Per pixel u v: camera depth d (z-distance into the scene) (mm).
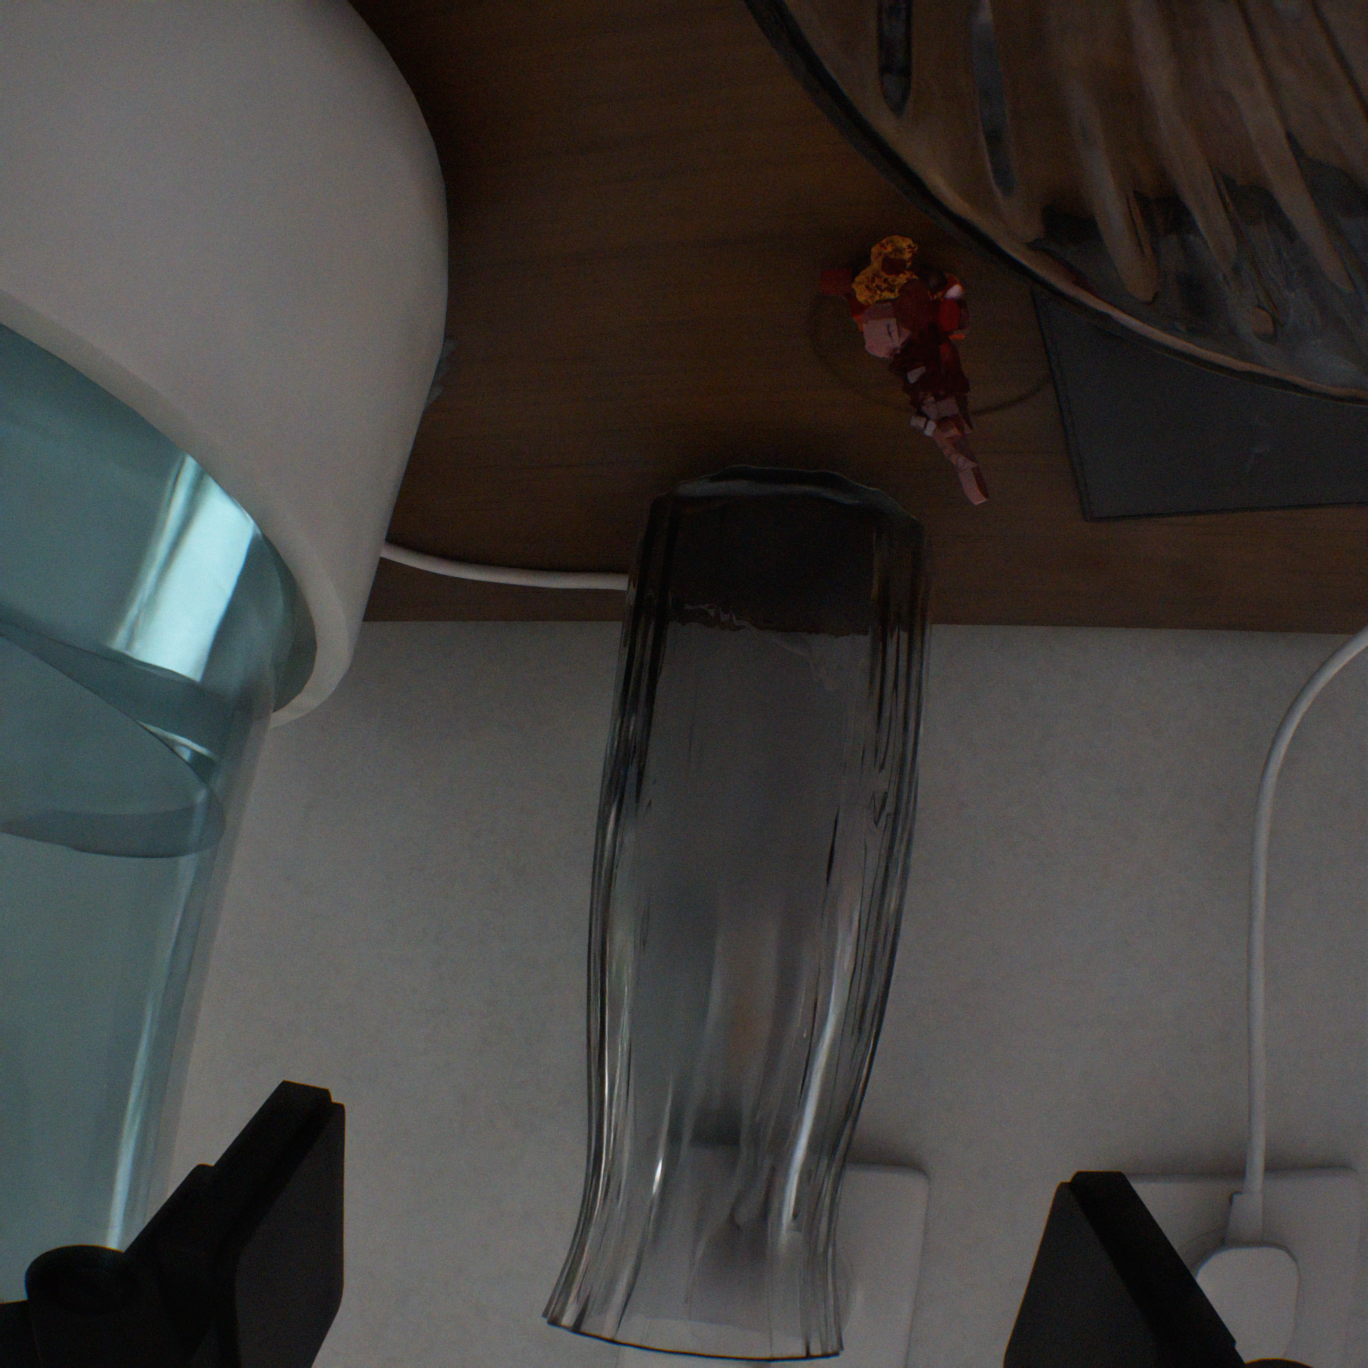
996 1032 325
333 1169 120
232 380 139
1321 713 338
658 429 286
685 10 172
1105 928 329
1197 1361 85
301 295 151
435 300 197
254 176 141
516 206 221
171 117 130
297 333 151
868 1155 318
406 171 175
